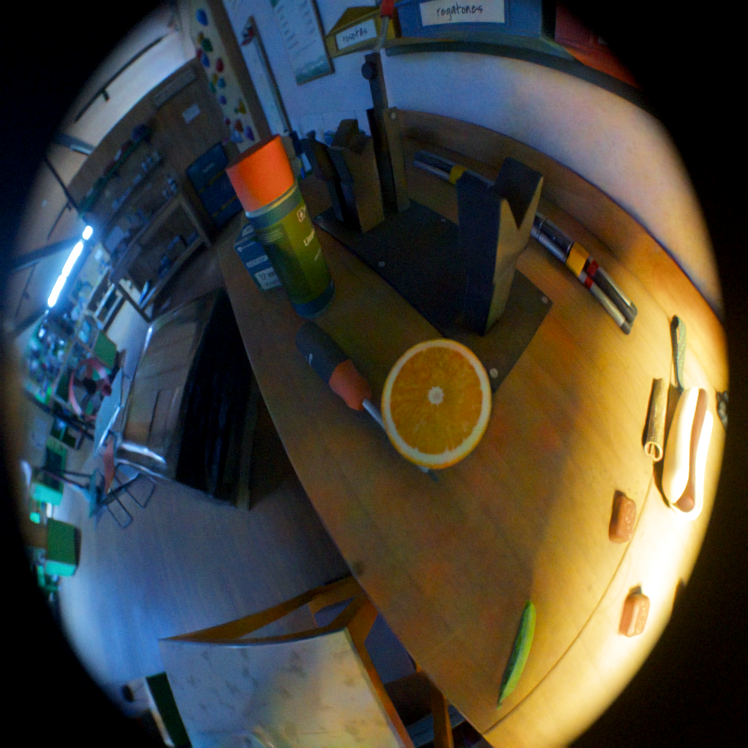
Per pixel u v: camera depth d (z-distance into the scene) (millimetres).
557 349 186
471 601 127
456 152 398
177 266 2349
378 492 181
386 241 286
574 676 59
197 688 135
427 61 281
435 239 271
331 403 220
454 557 146
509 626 108
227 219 2718
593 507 120
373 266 271
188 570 989
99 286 2902
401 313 243
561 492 138
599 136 133
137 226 1890
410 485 177
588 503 124
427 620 129
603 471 128
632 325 154
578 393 164
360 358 232
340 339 246
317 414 219
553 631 90
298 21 338
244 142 1530
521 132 255
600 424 144
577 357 176
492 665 96
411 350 181
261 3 313
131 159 1326
